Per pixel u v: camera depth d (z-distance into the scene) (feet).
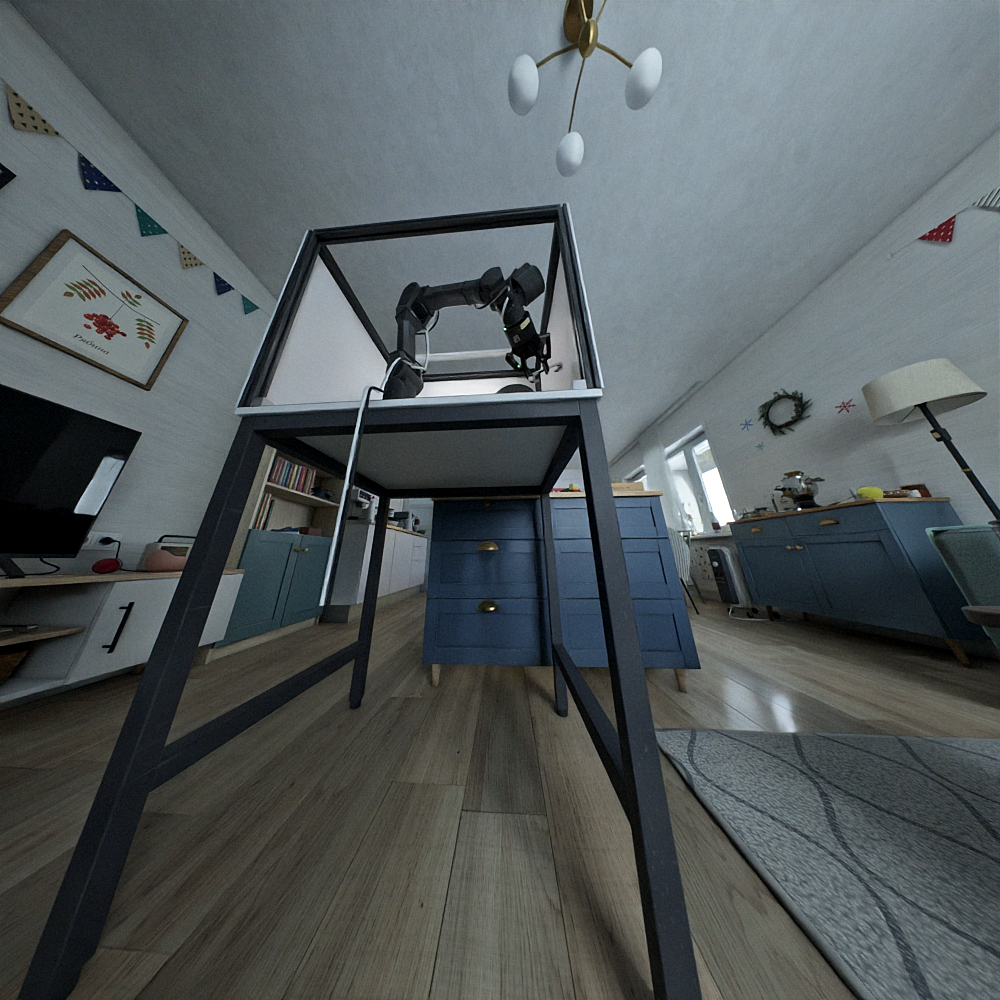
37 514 2.778
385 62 3.443
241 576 4.351
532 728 2.523
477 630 3.409
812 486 6.081
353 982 1.019
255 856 1.455
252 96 3.690
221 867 1.401
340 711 2.826
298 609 5.912
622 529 3.711
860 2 3.087
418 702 2.991
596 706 1.702
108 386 3.738
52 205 3.304
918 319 4.814
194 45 3.321
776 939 1.125
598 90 3.659
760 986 1.003
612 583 1.265
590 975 1.032
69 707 2.933
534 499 3.950
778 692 3.162
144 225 4.143
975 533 2.818
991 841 1.486
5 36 3.014
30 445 2.746
